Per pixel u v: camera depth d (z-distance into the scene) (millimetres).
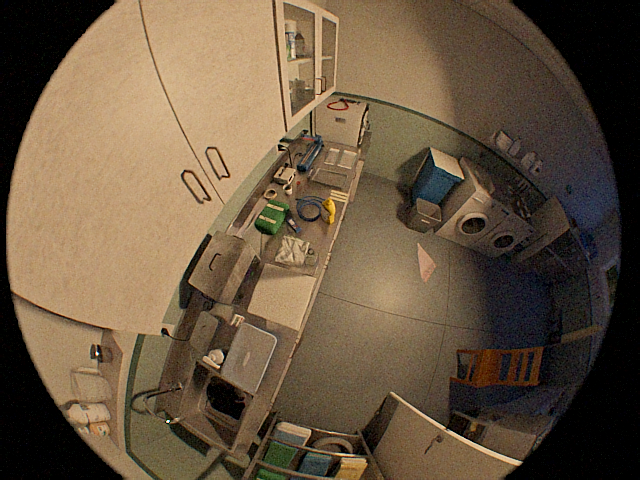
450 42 531
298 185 1229
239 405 654
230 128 360
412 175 2191
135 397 269
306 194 1185
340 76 1378
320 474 410
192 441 429
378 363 1362
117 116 96
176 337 627
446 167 1459
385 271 1846
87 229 105
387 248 1985
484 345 1244
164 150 217
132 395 257
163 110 173
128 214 184
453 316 1520
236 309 813
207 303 819
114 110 86
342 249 1986
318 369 1361
